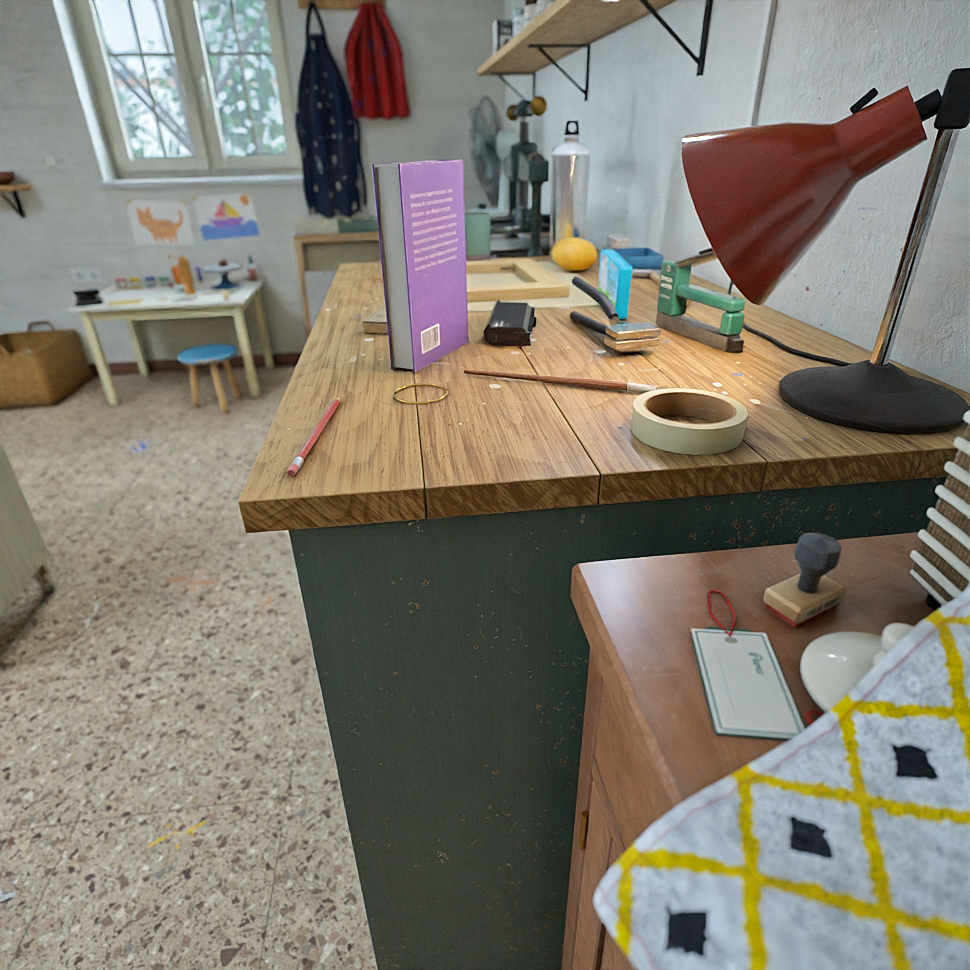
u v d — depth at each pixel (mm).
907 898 255
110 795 1257
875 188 770
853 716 322
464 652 599
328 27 2968
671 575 453
